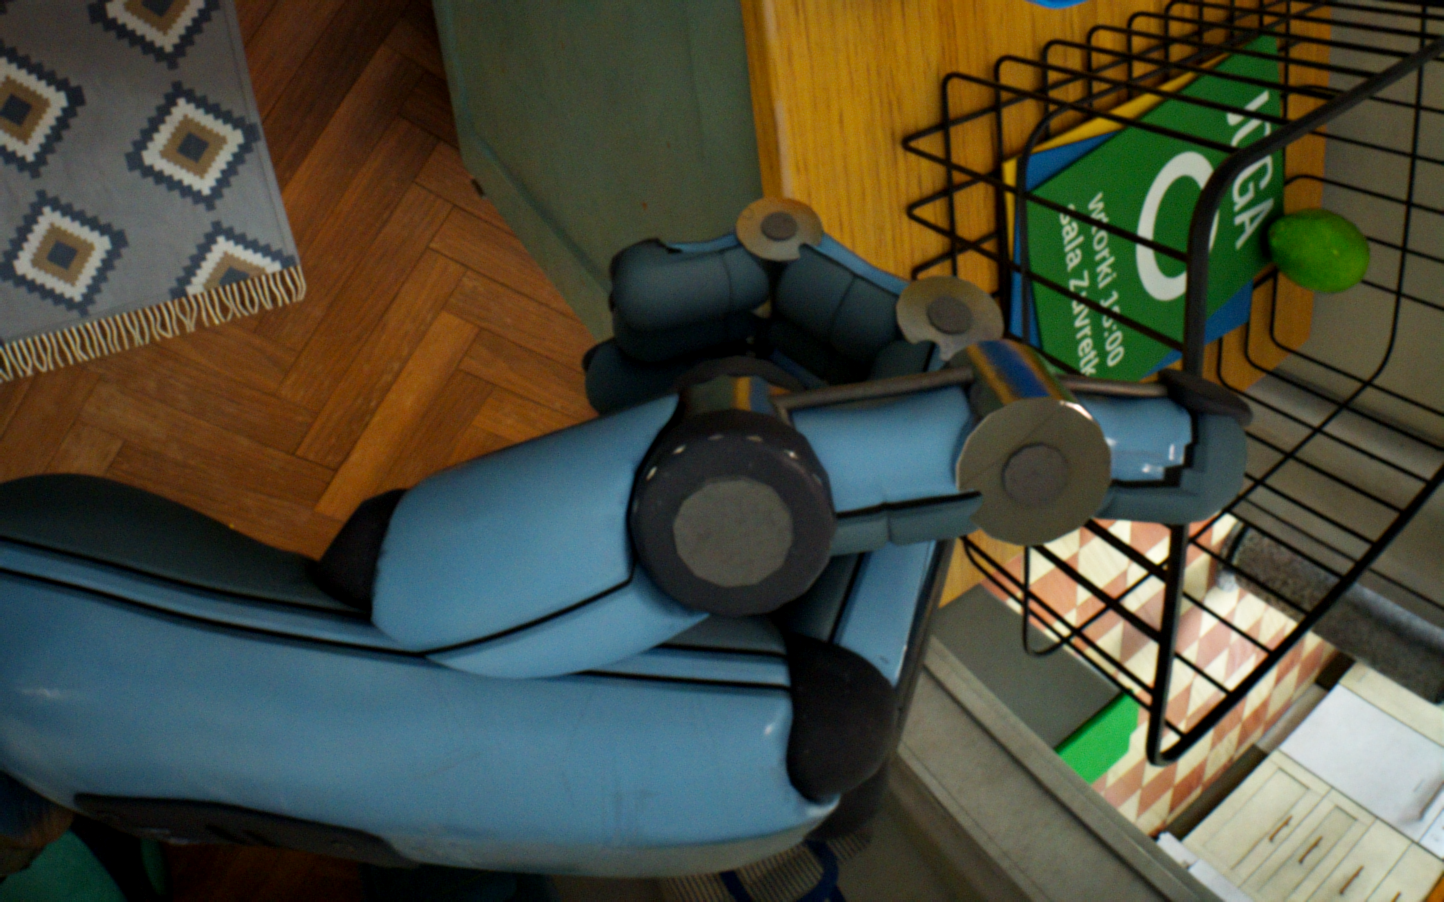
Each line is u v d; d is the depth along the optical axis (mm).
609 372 163
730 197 396
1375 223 540
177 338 1016
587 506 93
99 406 975
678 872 102
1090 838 1076
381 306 1140
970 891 1190
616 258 152
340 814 82
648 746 83
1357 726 2805
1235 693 306
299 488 1108
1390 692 2911
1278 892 2276
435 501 99
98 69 940
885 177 355
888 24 346
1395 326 482
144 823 84
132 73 959
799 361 161
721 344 170
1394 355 538
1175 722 2499
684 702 86
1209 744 2691
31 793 91
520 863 92
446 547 93
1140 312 435
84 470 970
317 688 84
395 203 1135
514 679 87
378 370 1147
